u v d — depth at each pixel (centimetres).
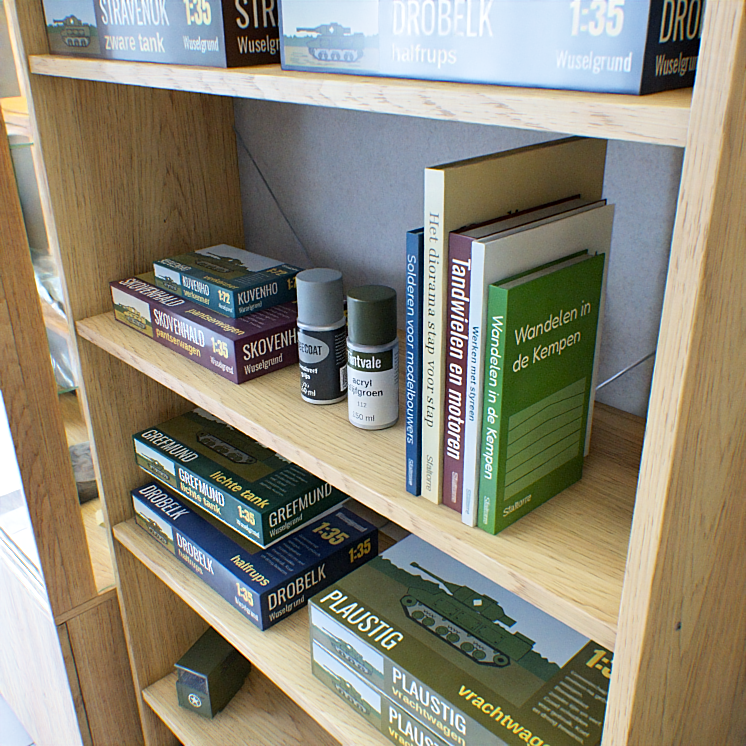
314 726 135.5
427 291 64.0
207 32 73.8
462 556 66.7
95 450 123.1
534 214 66.3
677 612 57.5
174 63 79.3
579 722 77.4
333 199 113.4
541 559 63.9
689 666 63.2
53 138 105.1
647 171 78.0
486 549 65.3
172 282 106.1
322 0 63.9
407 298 65.4
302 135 114.3
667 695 61.6
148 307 105.3
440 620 90.4
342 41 63.6
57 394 120.8
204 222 124.0
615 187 81.0
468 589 95.0
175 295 106.3
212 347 95.8
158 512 121.5
